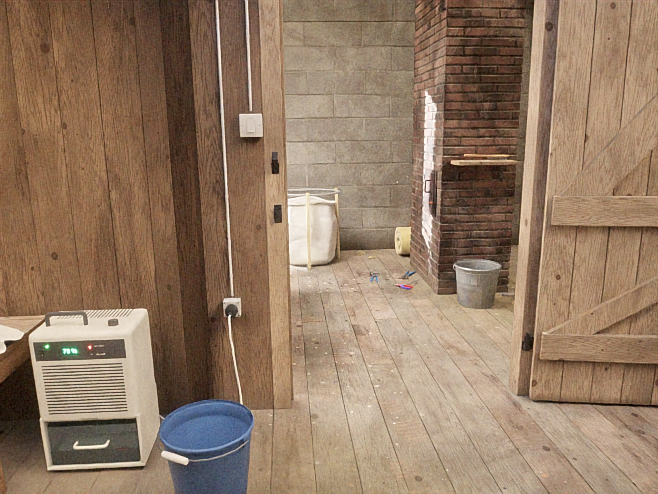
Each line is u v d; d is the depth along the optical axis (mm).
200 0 1740
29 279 1901
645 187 1870
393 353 2605
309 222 4086
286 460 1766
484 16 3129
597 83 1815
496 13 3130
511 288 3632
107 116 1799
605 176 1857
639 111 1813
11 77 1744
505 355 2561
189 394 1906
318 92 4497
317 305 3332
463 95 3224
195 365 1883
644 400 2047
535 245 2029
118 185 1854
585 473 1670
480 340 2747
